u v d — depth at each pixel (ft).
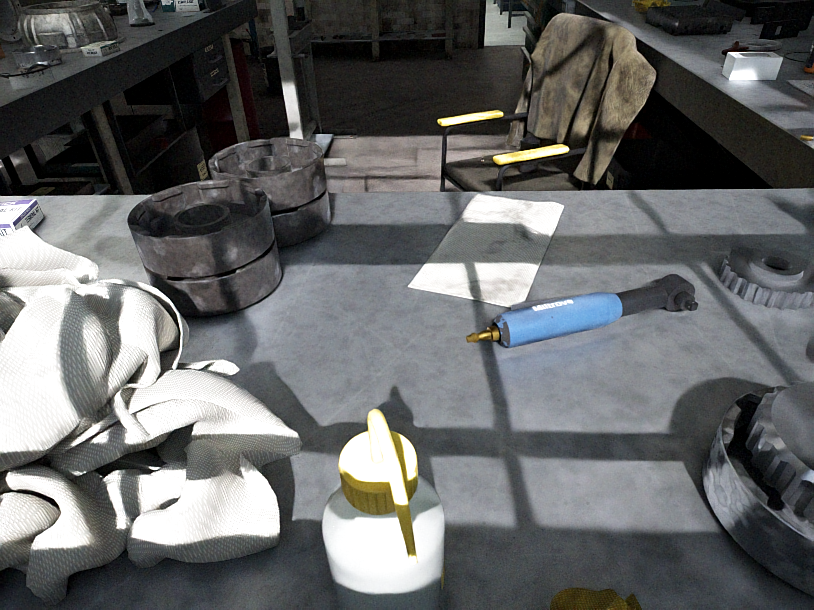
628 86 6.057
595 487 1.506
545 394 1.802
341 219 2.899
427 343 2.036
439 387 1.845
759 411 1.366
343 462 0.949
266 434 1.496
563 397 1.788
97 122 6.532
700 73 5.134
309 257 2.584
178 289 2.115
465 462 1.589
